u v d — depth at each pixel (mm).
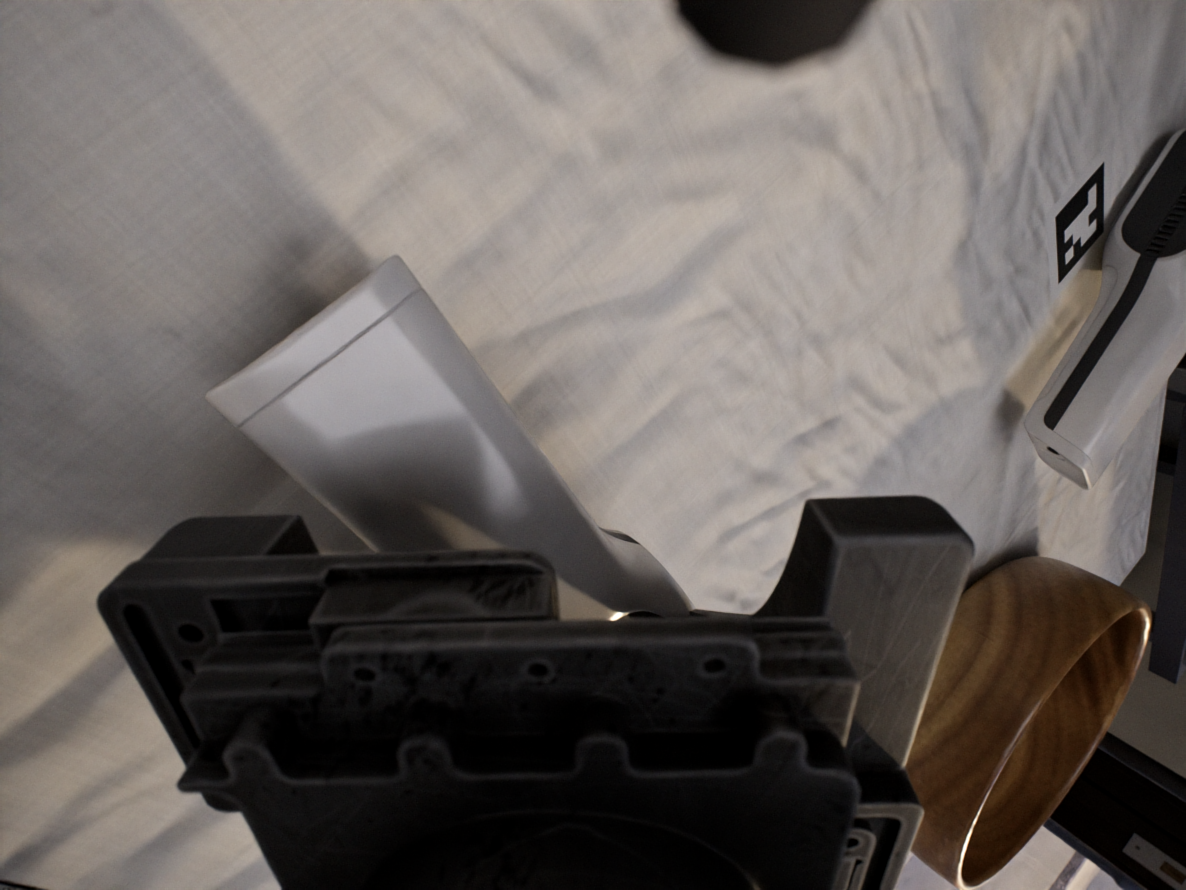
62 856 171
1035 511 475
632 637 68
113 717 166
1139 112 347
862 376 294
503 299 184
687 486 255
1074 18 285
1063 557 551
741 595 303
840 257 256
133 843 181
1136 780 1231
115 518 150
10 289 126
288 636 80
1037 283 353
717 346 237
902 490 353
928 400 334
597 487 229
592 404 215
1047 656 381
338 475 116
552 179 179
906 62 238
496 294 182
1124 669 500
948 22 243
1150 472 603
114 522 150
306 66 139
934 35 241
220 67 131
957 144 272
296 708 73
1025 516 468
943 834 398
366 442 116
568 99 173
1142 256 343
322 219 151
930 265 292
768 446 274
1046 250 345
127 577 80
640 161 192
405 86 151
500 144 168
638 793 72
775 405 267
